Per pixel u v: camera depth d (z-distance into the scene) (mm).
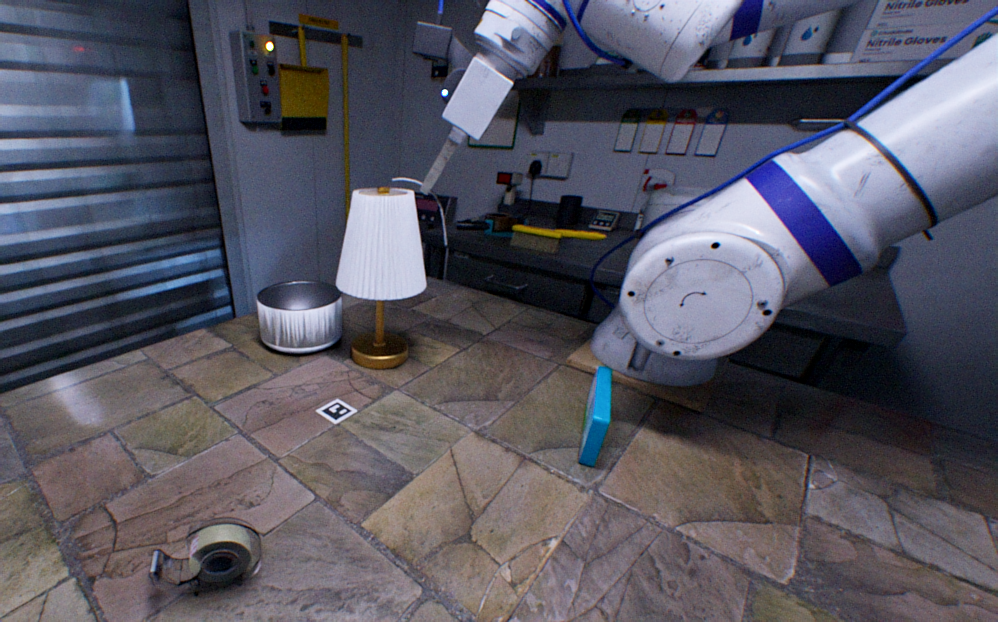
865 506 520
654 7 458
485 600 415
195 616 400
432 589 424
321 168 1998
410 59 2045
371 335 855
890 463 585
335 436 625
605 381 613
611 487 543
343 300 1083
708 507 516
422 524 492
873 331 902
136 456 586
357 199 674
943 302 1215
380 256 682
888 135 414
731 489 542
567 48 1608
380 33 1977
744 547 469
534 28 517
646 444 615
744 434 636
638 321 554
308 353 837
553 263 1306
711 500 526
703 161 1458
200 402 696
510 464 578
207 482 545
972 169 386
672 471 569
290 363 807
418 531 483
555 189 1808
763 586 430
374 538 475
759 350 1063
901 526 495
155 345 866
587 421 598
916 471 572
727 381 764
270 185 1838
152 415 665
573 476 559
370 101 2069
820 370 1441
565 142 1721
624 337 748
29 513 501
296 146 1864
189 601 412
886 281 1141
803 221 447
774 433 639
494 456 591
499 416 670
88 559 450
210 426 643
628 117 1546
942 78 399
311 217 2053
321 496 527
